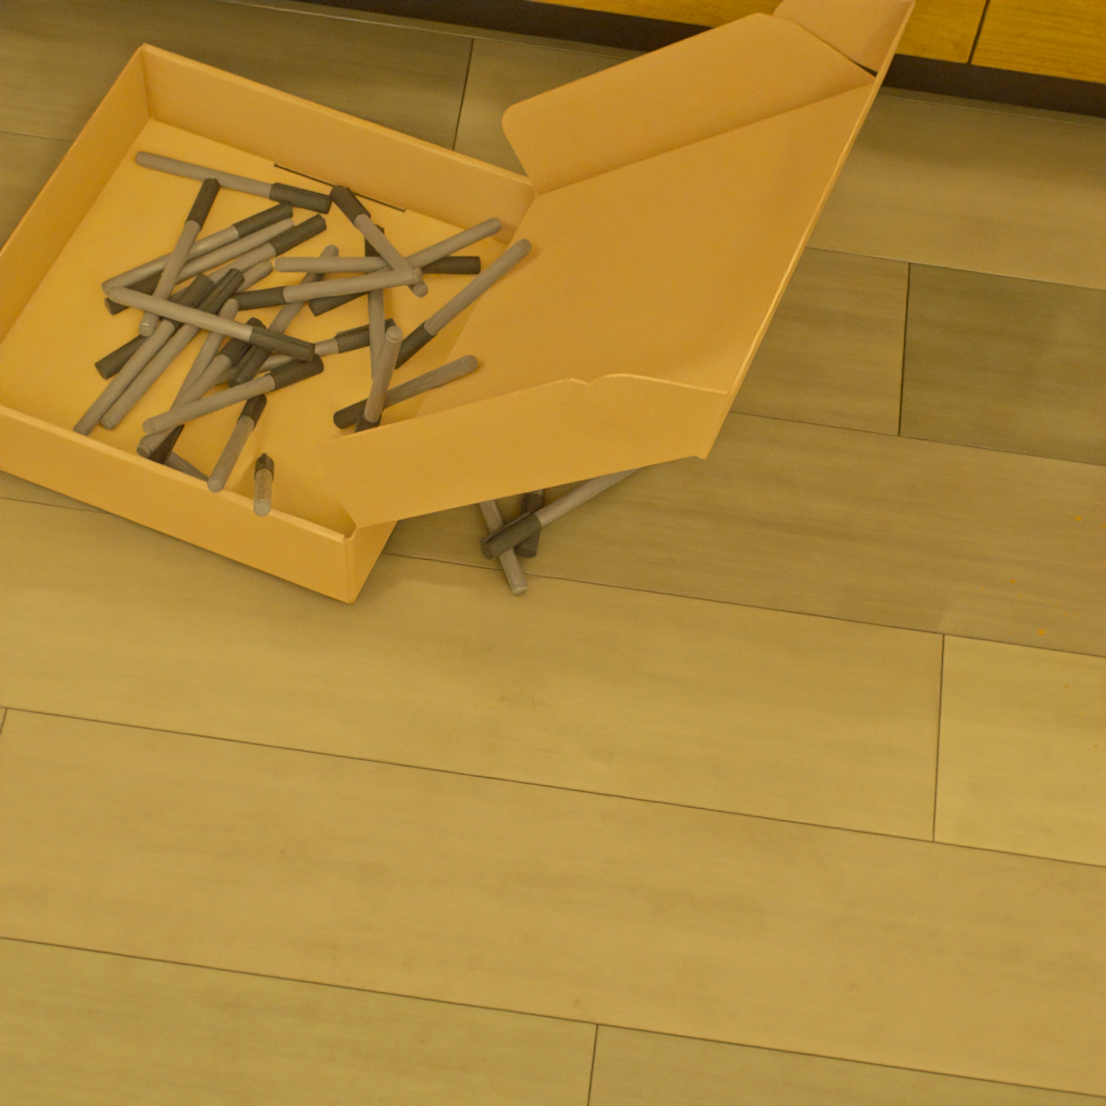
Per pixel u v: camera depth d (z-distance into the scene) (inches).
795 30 61.88
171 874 63.68
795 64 62.79
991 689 67.99
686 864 64.82
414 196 73.51
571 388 56.44
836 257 74.88
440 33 78.27
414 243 73.49
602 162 68.56
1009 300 74.54
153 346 70.39
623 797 65.76
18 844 63.79
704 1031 62.61
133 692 66.14
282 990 62.37
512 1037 62.19
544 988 62.88
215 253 72.48
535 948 63.39
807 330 73.48
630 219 66.06
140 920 63.01
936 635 68.70
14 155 74.60
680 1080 61.94
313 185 74.46
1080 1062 62.90
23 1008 61.67
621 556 69.24
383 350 65.34
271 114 73.12
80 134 71.46
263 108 73.05
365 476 62.85
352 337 71.07
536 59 77.87
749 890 64.58
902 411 72.29
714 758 66.38
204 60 76.91
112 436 69.71
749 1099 61.83
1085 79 73.56
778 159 62.87
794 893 64.63
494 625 67.89
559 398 56.93
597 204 67.90
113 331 71.52
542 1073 61.78
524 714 66.62
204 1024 61.80
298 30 77.77
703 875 64.70
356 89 76.77
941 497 70.93
